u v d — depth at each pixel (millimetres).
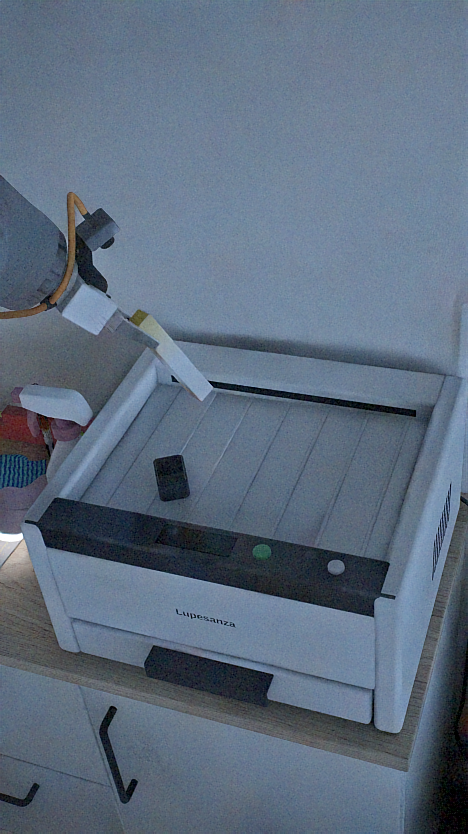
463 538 1234
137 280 1270
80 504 1025
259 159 1098
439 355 1179
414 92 989
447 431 1061
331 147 1059
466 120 989
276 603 944
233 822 1235
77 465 1076
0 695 1240
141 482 1088
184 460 1111
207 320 1271
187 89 1075
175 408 1189
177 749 1167
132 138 1139
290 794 1140
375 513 1012
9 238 879
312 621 942
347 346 1219
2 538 1275
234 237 1176
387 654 933
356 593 897
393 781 1045
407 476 1054
